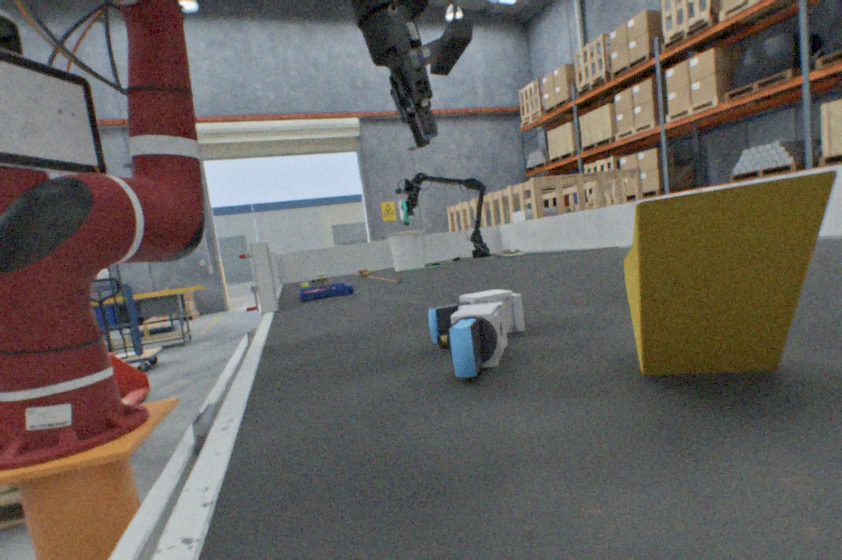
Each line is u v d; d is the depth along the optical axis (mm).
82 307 653
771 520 236
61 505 634
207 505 328
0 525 2304
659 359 451
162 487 483
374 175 14299
